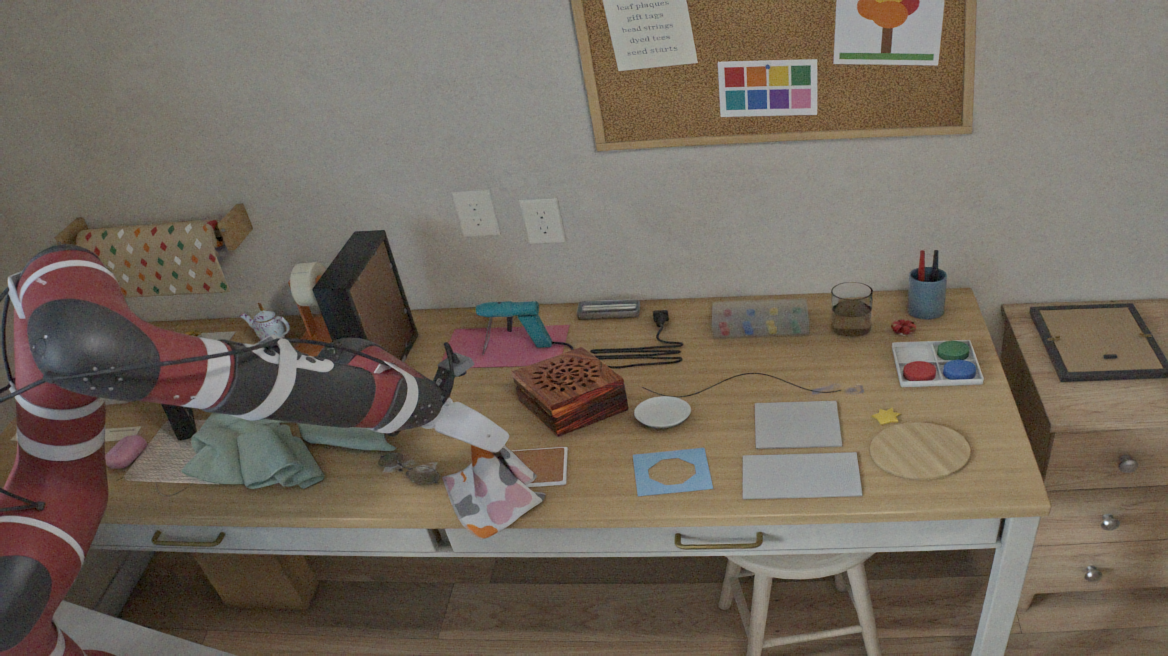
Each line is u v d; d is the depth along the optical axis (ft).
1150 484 5.964
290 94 6.266
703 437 5.707
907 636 7.100
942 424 5.558
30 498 4.045
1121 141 5.936
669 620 7.515
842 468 5.333
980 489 5.081
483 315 6.518
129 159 6.675
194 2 5.892
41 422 3.951
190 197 6.840
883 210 6.437
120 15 5.977
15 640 3.826
